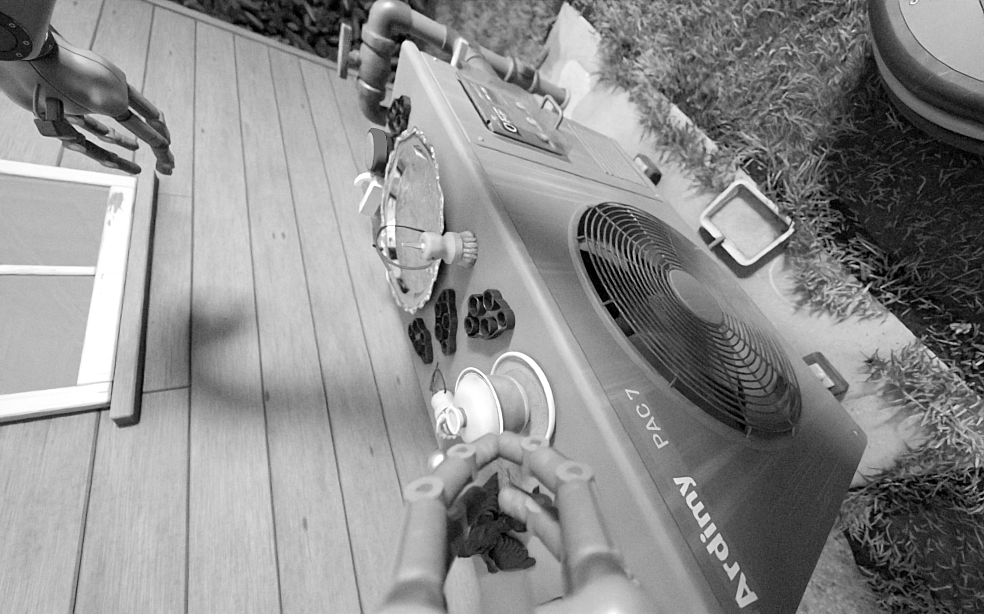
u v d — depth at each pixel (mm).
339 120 1456
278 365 783
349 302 970
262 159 1115
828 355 695
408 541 138
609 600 101
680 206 914
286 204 1059
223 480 626
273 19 1868
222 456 645
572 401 321
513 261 380
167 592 523
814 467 444
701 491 311
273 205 1032
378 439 799
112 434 591
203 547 567
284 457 691
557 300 372
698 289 549
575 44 1156
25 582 469
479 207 427
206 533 578
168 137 528
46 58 366
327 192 1175
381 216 774
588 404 306
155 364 674
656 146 954
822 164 676
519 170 521
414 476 793
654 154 928
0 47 293
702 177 863
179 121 1040
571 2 1160
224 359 738
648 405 345
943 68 409
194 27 1332
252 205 995
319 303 923
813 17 657
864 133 628
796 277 727
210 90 1178
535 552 391
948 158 563
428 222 560
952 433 566
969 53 393
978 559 572
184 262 811
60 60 374
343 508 691
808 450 463
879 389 641
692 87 866
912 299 603
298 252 981
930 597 614
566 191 567
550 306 350
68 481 537
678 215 840
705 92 835
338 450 745
